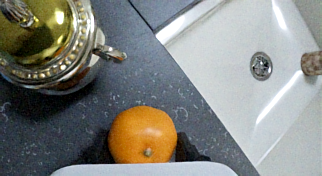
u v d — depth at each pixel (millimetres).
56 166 207
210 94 501
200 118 250
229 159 263
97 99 218
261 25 539
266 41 544
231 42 513
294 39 575
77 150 213
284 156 499
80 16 125
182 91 243
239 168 268
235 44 517
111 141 152
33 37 103
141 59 229
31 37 103
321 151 423
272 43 551
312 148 451
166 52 237
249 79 531
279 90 561
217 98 506
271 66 549
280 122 566
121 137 146
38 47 105
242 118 528
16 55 103
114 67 222
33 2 102
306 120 544
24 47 103
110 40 220
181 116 244
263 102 546
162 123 153
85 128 215
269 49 548
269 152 552
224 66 509
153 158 149
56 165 207
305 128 523
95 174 91
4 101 190
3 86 190
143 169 97
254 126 540
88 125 216
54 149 206
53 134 206
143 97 231
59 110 207
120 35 222
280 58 560
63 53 118
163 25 251
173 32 276
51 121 205
